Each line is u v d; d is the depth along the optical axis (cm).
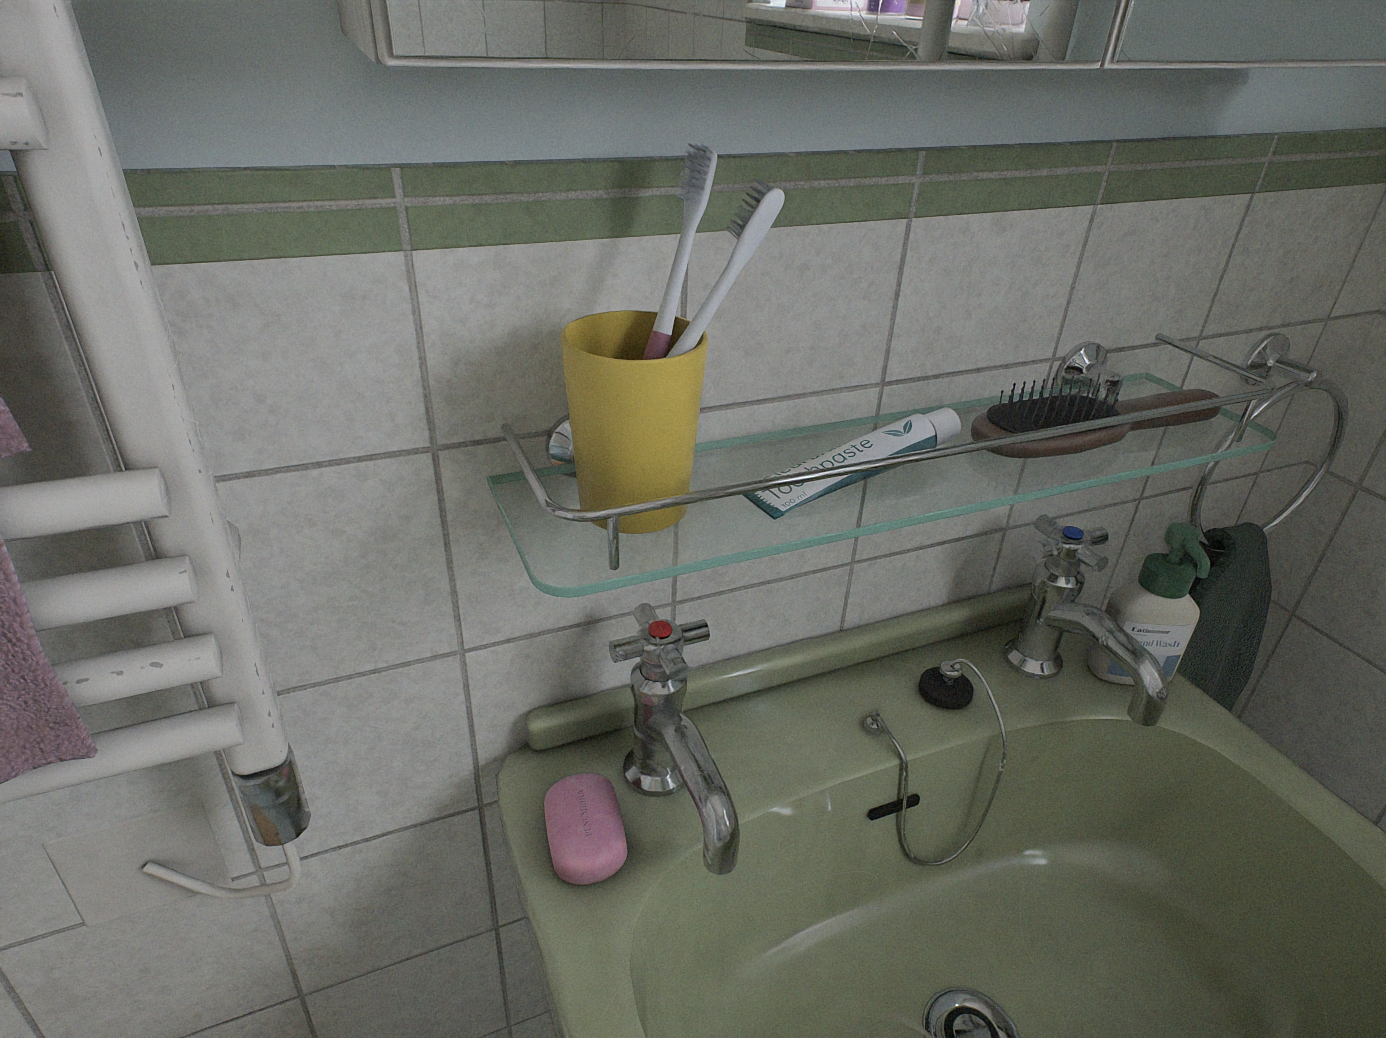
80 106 30.7
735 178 48.9
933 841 70.1
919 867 70.3
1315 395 82.2
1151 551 84.8
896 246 55.6
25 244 38.0
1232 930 66.2
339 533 50.6
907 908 69.2
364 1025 74.0
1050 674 72.1
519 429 51.7
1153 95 58.7
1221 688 91.6
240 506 47.5
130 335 34.6
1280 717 94.9
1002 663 73.7
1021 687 71.3
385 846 64.6
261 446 46.3
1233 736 67.7
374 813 62.5
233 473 46.5
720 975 62.8
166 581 38.4
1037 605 70.1
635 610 57.8
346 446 48.1
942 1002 63.7
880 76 50.4
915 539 70.5
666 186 47.6
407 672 57.4
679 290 45.4
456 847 67.6
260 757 47.1
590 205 46.5
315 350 44.9
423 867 67.2
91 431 42.8
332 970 69.0
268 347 44.0
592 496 45.9
